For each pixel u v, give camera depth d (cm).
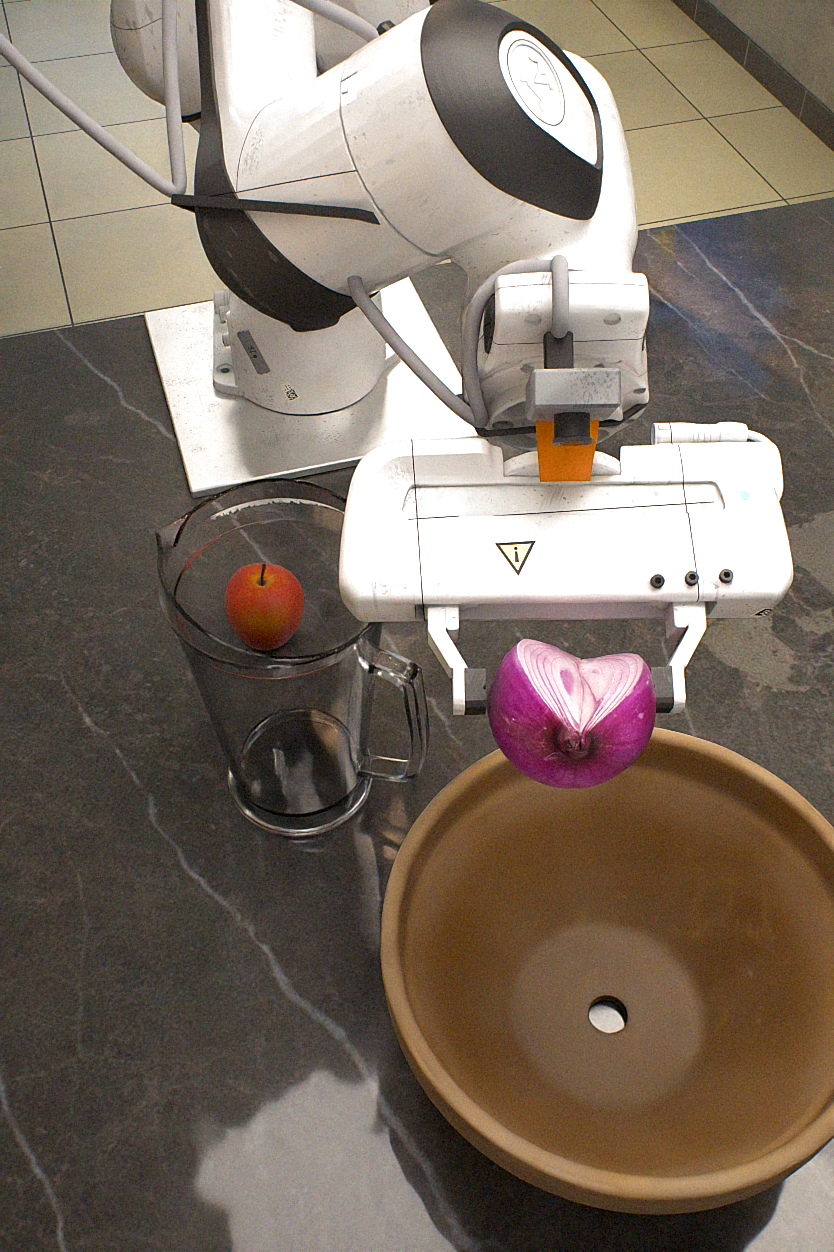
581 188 52.7
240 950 80.4
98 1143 72.3
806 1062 68.1
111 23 90.7
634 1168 64.4
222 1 56.6
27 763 90.0
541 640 98.0
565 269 48.6
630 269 57.5
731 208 306.8
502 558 53.4
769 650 97.4
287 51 58.4
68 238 296.8
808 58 327.4
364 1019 77.3
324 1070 75.2
